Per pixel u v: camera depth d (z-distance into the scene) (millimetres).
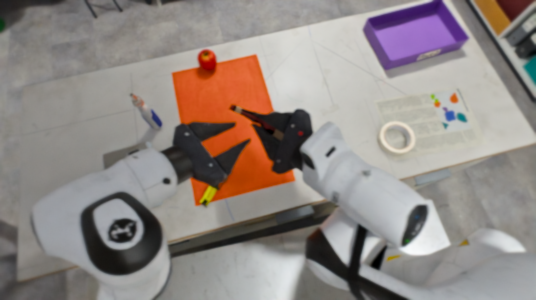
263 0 2288
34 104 961
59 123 937
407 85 977
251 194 853
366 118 935
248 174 873
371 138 911
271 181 865
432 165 880
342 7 2258
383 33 1049
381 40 1038
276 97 964
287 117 529
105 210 366
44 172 880
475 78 984
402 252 851
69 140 916
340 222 474
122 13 2252
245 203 844
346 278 416
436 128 921
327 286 865
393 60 947
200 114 943
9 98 1999
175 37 2169
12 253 1651
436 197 1744
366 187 409
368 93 967
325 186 446
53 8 2275
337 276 435
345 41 1041
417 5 1030
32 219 361
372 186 406
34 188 863
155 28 2200
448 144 902
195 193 854
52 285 1592
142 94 972
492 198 1740
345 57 1017
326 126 432
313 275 876
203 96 966
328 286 865
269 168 879
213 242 1664
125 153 860
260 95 966
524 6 1884
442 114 938
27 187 865
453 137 910
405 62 985
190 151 501
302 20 2217
